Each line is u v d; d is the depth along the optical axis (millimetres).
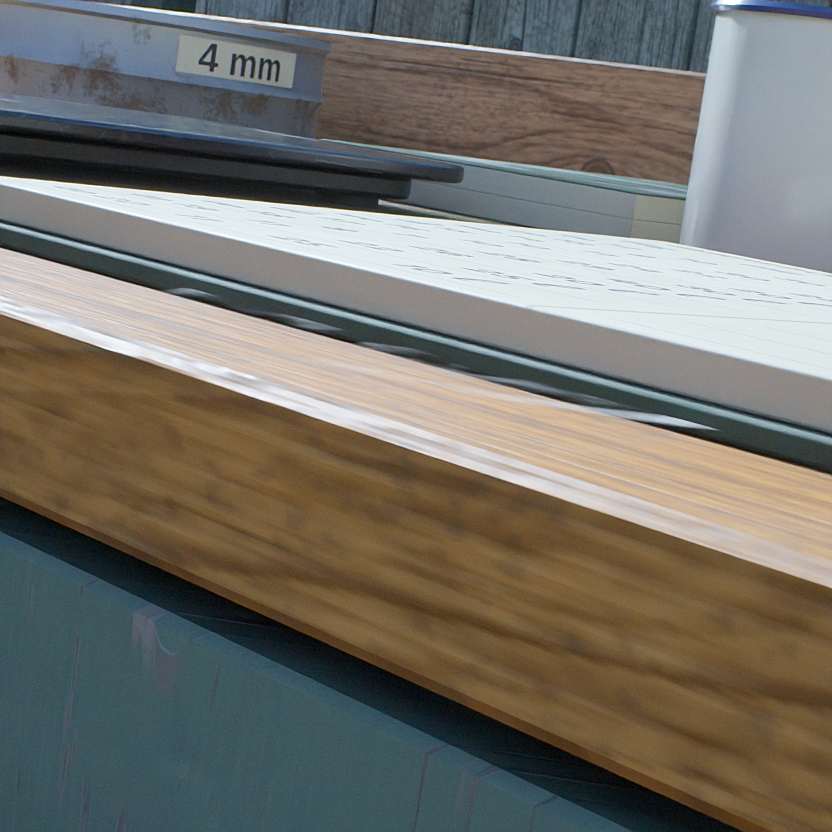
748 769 198
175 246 342
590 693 213
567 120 1042
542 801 223
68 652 289
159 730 273
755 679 198
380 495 237
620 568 210
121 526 275
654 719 207
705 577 202
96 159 611
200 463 262
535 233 477
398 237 390
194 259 339
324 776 249
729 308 337
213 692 265
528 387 283
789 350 278
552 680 217
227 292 328
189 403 264
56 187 387
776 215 602
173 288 338
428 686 233
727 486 228
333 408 246
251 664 260
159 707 273
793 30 596
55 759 291
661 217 703
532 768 231
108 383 277
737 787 199
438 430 237
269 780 256
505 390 280
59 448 286
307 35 1191
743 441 258
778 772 196
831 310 368
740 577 199
